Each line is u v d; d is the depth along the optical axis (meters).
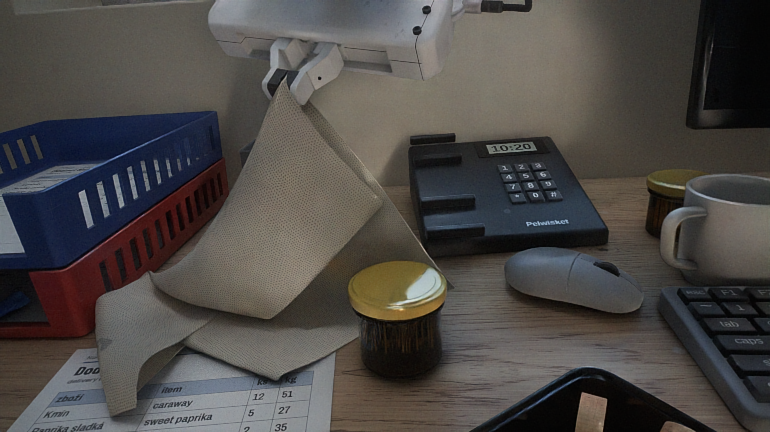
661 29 0.644
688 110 0.514
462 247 0.510
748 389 0.296
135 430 0.317
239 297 0.400
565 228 0.512
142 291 0.452
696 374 0.332
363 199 0.376
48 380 0.372
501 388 0.332
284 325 0.413
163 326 0.407
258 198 0.369
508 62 0.673
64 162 0.726
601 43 0.655
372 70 0.372
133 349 0.363
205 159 0.648
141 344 0.372
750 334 0.335
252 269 0.387
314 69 0.359
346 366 0.364
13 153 0.652
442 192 0.574
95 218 0.433
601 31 0.650
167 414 0.328
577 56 0.663
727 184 0.447
